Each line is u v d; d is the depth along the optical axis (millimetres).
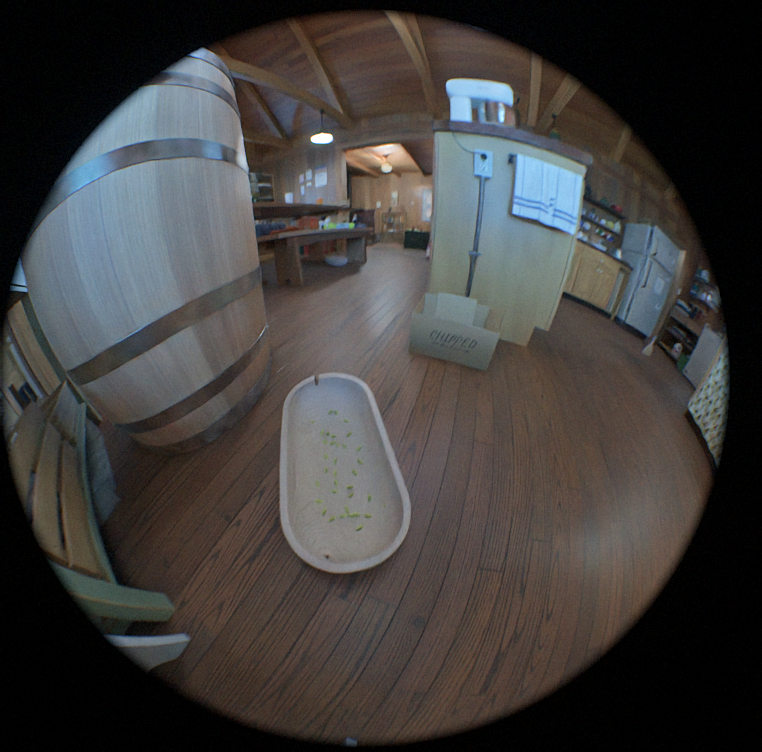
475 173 458
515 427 462
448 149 446
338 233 1730
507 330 800
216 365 368
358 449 419
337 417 496
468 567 235
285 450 344
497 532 274
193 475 357
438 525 305
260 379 550
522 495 321
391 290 1360
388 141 1991
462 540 276
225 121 143
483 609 168
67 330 97
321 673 97
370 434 432
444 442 448
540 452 392
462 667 88
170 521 258
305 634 154
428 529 302
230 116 147
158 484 315
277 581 223
